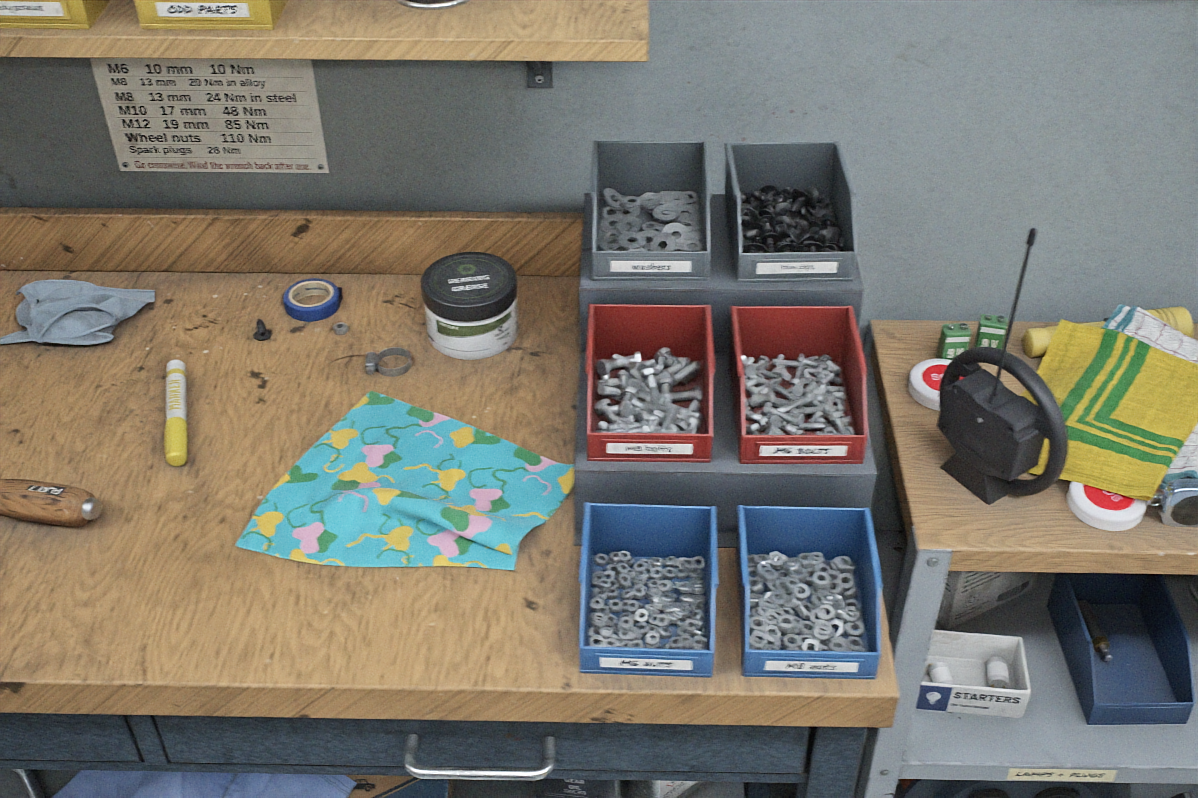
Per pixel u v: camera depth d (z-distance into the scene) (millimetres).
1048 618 1530
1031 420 1158
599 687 991
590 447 1064
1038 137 1304
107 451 1188
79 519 1093
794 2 1221
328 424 1215
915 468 1255
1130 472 1203
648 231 1180
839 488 1073
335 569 1081
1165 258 1391
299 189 1361
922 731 1414
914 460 1263
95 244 1375
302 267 1387
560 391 1249
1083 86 1268
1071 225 1368
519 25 994
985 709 1422
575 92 1284
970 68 1258
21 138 1331
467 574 1076
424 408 1231
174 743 1094
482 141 1321
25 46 989
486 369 1274
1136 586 1521
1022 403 1170
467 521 1094
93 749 1102
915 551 1183
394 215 1349
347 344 1304
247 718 1070
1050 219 1364
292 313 1330
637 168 1214
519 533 1089
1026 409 1164
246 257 1381
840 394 1103
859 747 1076
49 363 1283
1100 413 1258
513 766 1104
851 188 1135
